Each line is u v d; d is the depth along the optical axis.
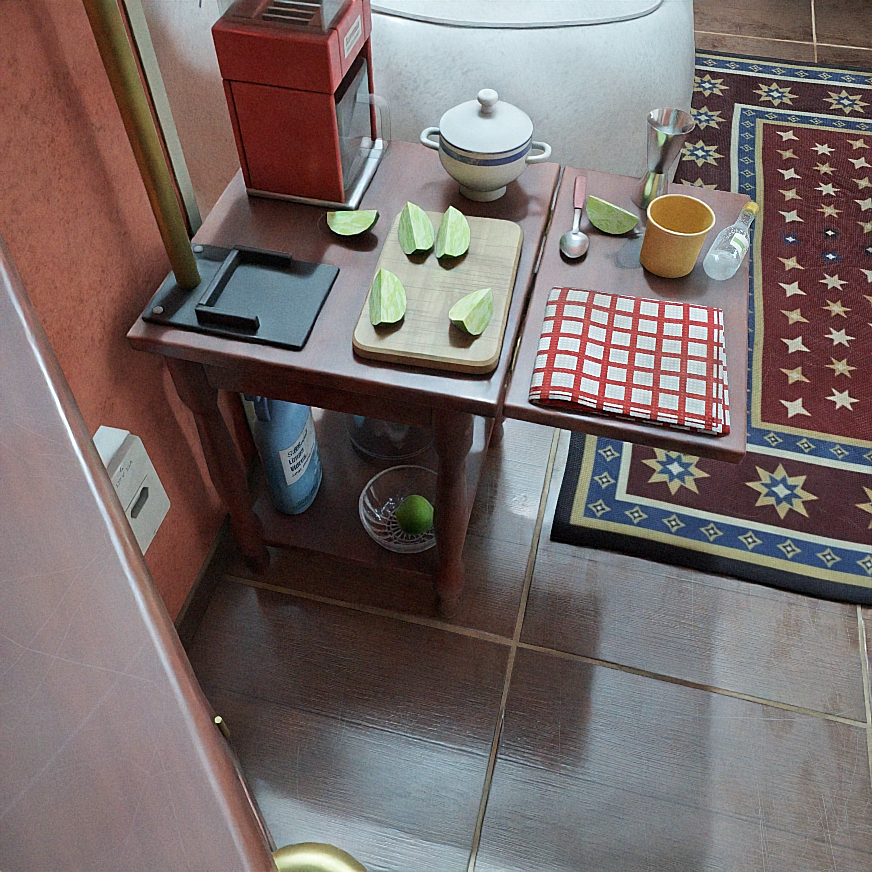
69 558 0.127
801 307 1.421
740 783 0.937
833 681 1.012
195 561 1.015
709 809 0.919
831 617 1.065
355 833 0.902
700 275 0.778
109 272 0.716
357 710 0.986
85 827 0.103
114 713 0.112
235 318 0.709
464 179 0.803
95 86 0.650
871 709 0.991
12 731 0.111
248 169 0.824
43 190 0.613
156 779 0.107
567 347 0.701
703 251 0.800
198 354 0.715
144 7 1.135
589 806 0.920
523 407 0.671
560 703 0.992
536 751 0.957
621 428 0.661
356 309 0.742
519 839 0.899
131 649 0.118
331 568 1.106
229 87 0.754
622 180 0.869
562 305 0.737
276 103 0.754
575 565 1.110
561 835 0.902
